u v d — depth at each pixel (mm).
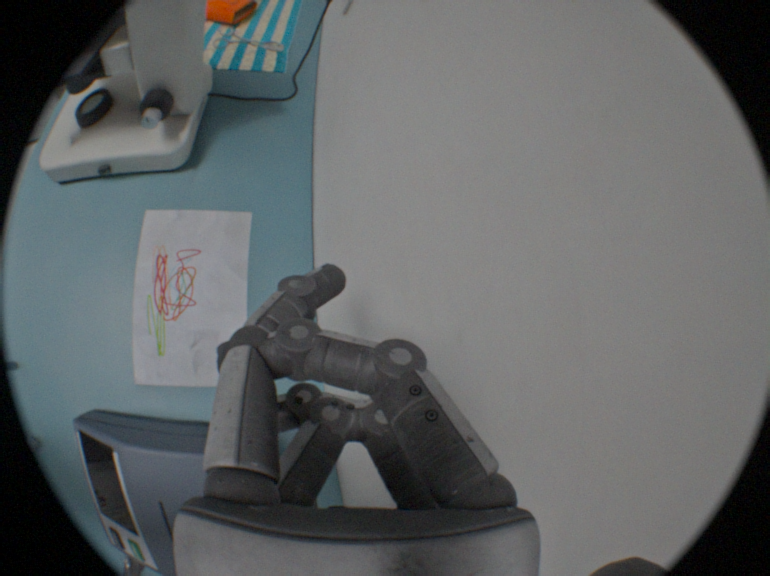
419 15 137
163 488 158
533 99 81
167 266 290
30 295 155
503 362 106
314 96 432
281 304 98
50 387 159
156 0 84
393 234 184
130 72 211
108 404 214
